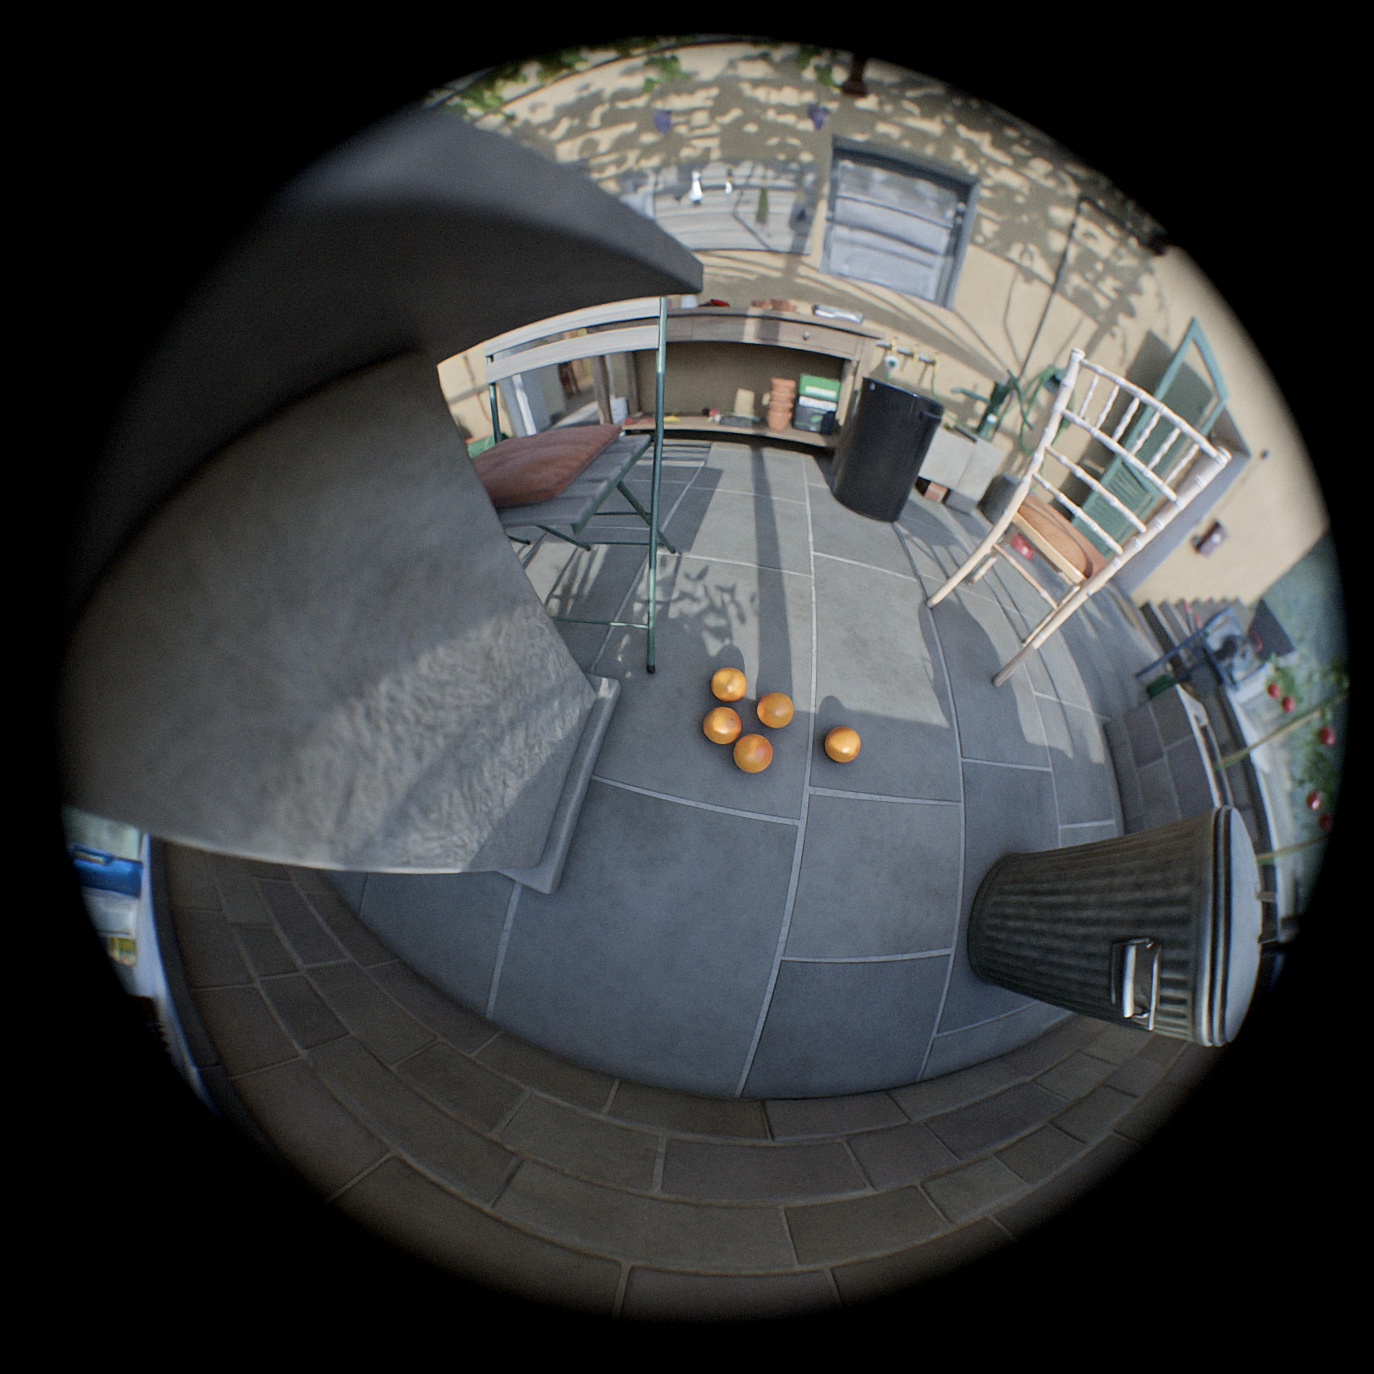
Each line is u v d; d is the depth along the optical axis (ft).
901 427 2.531
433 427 0.488
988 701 2.316
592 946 1.470
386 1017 0.558
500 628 1.070
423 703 0.745
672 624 2.747
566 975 1.341
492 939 1.406
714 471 4.479
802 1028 1.136
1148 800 1.065
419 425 0.444
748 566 3.155
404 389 0.343
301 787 0.329
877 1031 1.036
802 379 3.721
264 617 0.231
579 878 1.707
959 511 4.498
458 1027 0.836
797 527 3.585
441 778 0.838
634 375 4.532
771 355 3.938
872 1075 0.821
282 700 0.292
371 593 0.501
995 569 3.510
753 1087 0.890
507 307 0.314
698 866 1.773
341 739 0.457
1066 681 2.424
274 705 0.272
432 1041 0.612
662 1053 1.065
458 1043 0.707
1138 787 1.261
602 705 2.163
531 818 1.471
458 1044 0.699
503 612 1.067
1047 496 3.840
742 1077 0.950
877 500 3.545
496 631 1.050
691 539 3.408
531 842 1.476
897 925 1.461
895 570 3.236
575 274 0.237
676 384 4.858
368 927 1.199
